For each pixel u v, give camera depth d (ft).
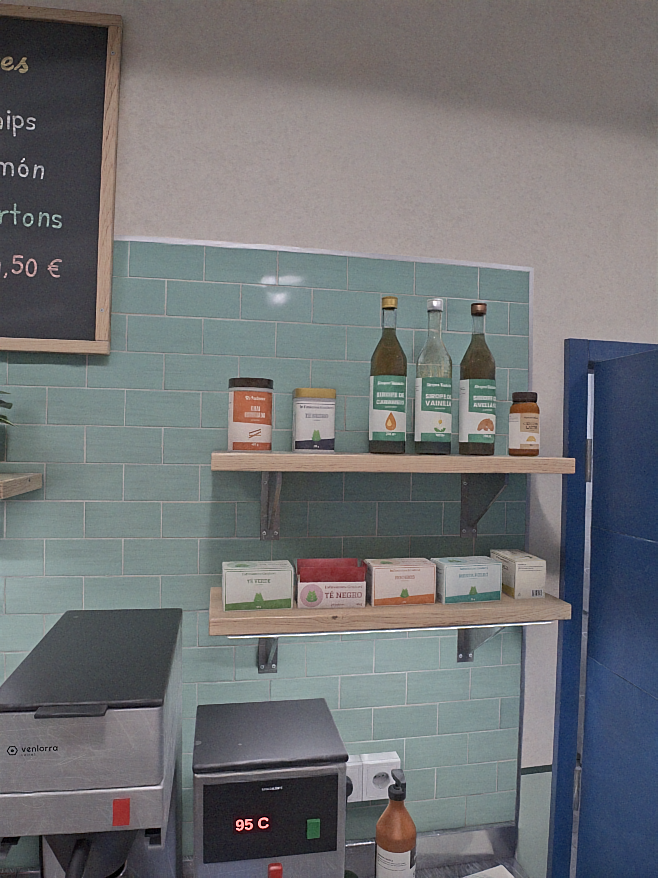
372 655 4.169
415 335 4.220
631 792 3.792
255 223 4.007
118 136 3.837
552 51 4.421
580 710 10.733
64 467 3.786
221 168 3.962
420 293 4.226
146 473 3.881
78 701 2.276
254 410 3.517
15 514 3.730
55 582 3.776
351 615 3.399
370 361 4.163
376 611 3.460
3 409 3.715
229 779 2.909
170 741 2.707
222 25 3.958
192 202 3.928
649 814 3.607
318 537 4.098
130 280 3.857
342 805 3.017
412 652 4.224
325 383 4.100
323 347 4.098
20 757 2.225
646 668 3.712
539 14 4.402
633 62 4.556
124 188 3.846
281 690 4.049
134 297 3.863
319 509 4.095
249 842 2.915
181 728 3.570
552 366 4.420
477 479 4.130
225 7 3.961
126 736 2.299
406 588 3.586
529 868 4.408
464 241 4.287
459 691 4.293
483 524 4.321
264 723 3.329
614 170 4.520
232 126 3.975
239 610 3.398
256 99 4.004
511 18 4.358
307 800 2.969
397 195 4.192
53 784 2.247
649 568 3.721
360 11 4.138
